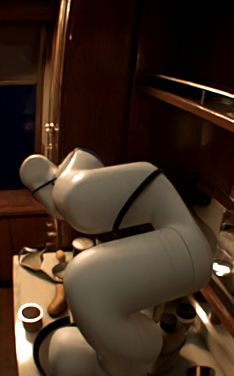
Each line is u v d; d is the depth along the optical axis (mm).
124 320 323
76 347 425
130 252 328
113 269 314
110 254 324
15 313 993
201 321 1003
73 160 545
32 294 1090
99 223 388
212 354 936
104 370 421
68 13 902
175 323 802
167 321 804
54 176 633
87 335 308
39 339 900
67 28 930
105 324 301
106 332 301
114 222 386
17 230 2123
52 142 1449
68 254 1335
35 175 632
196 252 343
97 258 320
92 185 380
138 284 317
